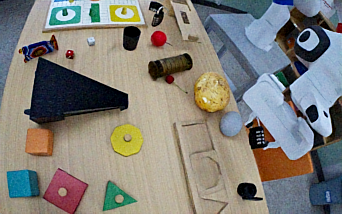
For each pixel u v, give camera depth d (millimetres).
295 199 1290
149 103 462
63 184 305
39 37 441
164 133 438
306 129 304
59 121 368
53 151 336
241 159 473
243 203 415
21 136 322
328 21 1100
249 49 777
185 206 373
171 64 477
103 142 382
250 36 808
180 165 414
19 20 1211
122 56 501
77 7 522
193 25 599
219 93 446
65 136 359
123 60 496
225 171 423
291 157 333
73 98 313
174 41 597
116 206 320
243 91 820
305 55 283
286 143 337
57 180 304
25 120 339
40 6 493
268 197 1220
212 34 1894
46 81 278
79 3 534
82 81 331
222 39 807
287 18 647
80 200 309
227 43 792
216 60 621
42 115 267
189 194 385
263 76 355
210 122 473
